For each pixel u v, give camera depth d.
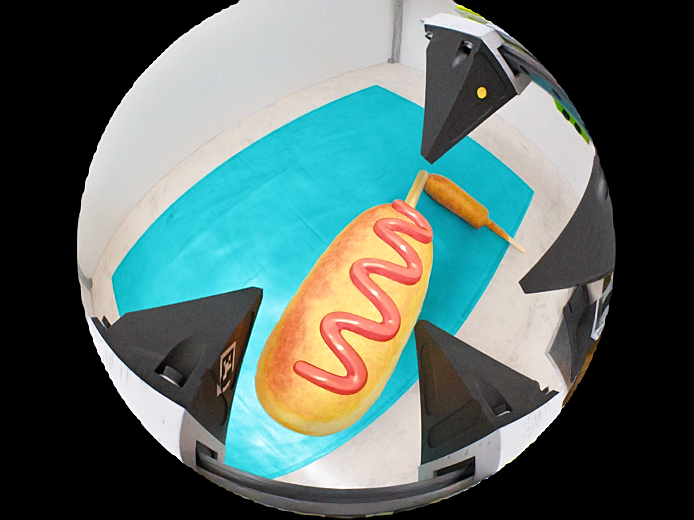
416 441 0.234
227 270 0.338
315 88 0.557
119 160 0.282
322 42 0.458
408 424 0.247
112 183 0.295
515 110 0.477
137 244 0.357
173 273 0.333
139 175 0.366
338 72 0.585
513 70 0.060
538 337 0.284
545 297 0.313
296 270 0.339
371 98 0.529
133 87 0.149
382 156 0.433
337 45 0.493
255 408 0.254
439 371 0.069
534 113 0.421
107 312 0.286
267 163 0.428
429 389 0.072
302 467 0.215
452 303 0.317
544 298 0.312
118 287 0.315
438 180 0.358
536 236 0.365
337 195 0.393
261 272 0.336
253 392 0.264
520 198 0.401
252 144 0.455
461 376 0.058
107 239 0.352
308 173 0.414
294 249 0.352
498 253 0.349
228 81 0.390
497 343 0.288
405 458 0.221
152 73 0.187
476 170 0.427
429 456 0.051
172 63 0.223
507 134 0.501
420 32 0.490
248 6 0.203
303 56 0.466
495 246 0.354
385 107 0.510
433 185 0.361
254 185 0.405
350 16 0.410
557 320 0.292
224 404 0.052
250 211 0.381
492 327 0.299
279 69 0.457
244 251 0.351
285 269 0.339
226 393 0.052
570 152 0.377
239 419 0.244
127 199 0.368
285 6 0.277
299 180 0.407
